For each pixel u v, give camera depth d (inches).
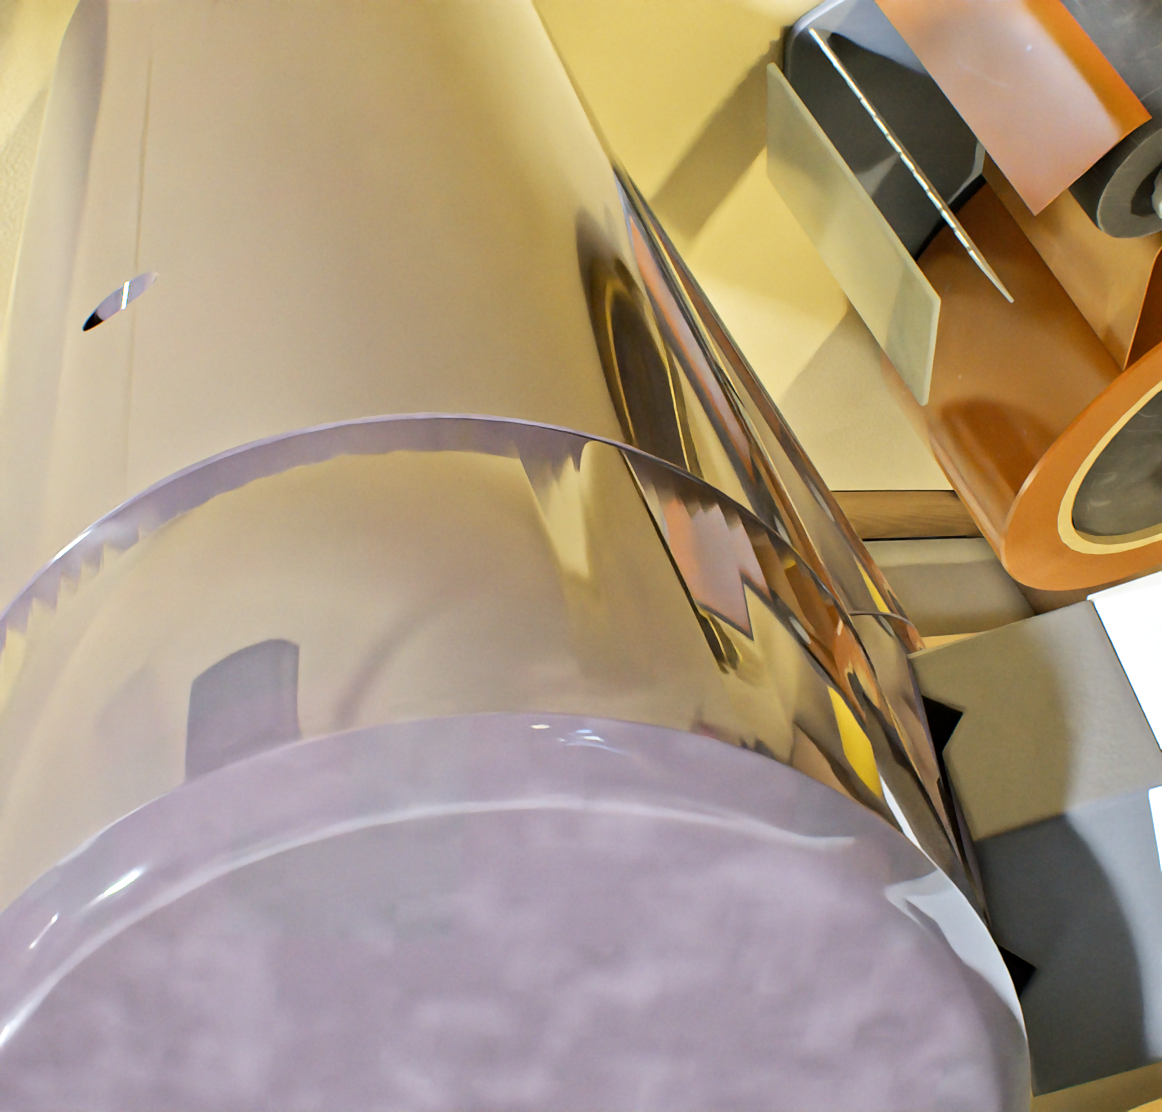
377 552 3.78
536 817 3.38
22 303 5.89
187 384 4.50
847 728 3.80
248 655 3.58
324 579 3.72
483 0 7.28
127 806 3.37
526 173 5.64
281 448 4.14
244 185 5.38
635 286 5.31
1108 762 4.10
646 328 5.05
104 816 3.39
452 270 4.86
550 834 3.39
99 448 4.48
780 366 18.16
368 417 4.20
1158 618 4.37
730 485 4.45
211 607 3.74
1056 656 4.38
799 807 3.49
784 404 18.69
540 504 3.97
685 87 14.64
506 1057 3.58
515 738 3.37
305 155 5.49
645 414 4.51
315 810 3.33
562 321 4.77
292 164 5.44
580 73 14.04
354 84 5.98
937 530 89.65
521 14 7.56
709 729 3.47
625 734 3.41
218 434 4.26
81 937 3.36
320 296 4.71
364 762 3.34
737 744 3.47
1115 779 4.05
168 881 3.34
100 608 3.93
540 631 3.59
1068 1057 4.36
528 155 5.81
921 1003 3.66
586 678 3.49
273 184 5.34
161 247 5.24
